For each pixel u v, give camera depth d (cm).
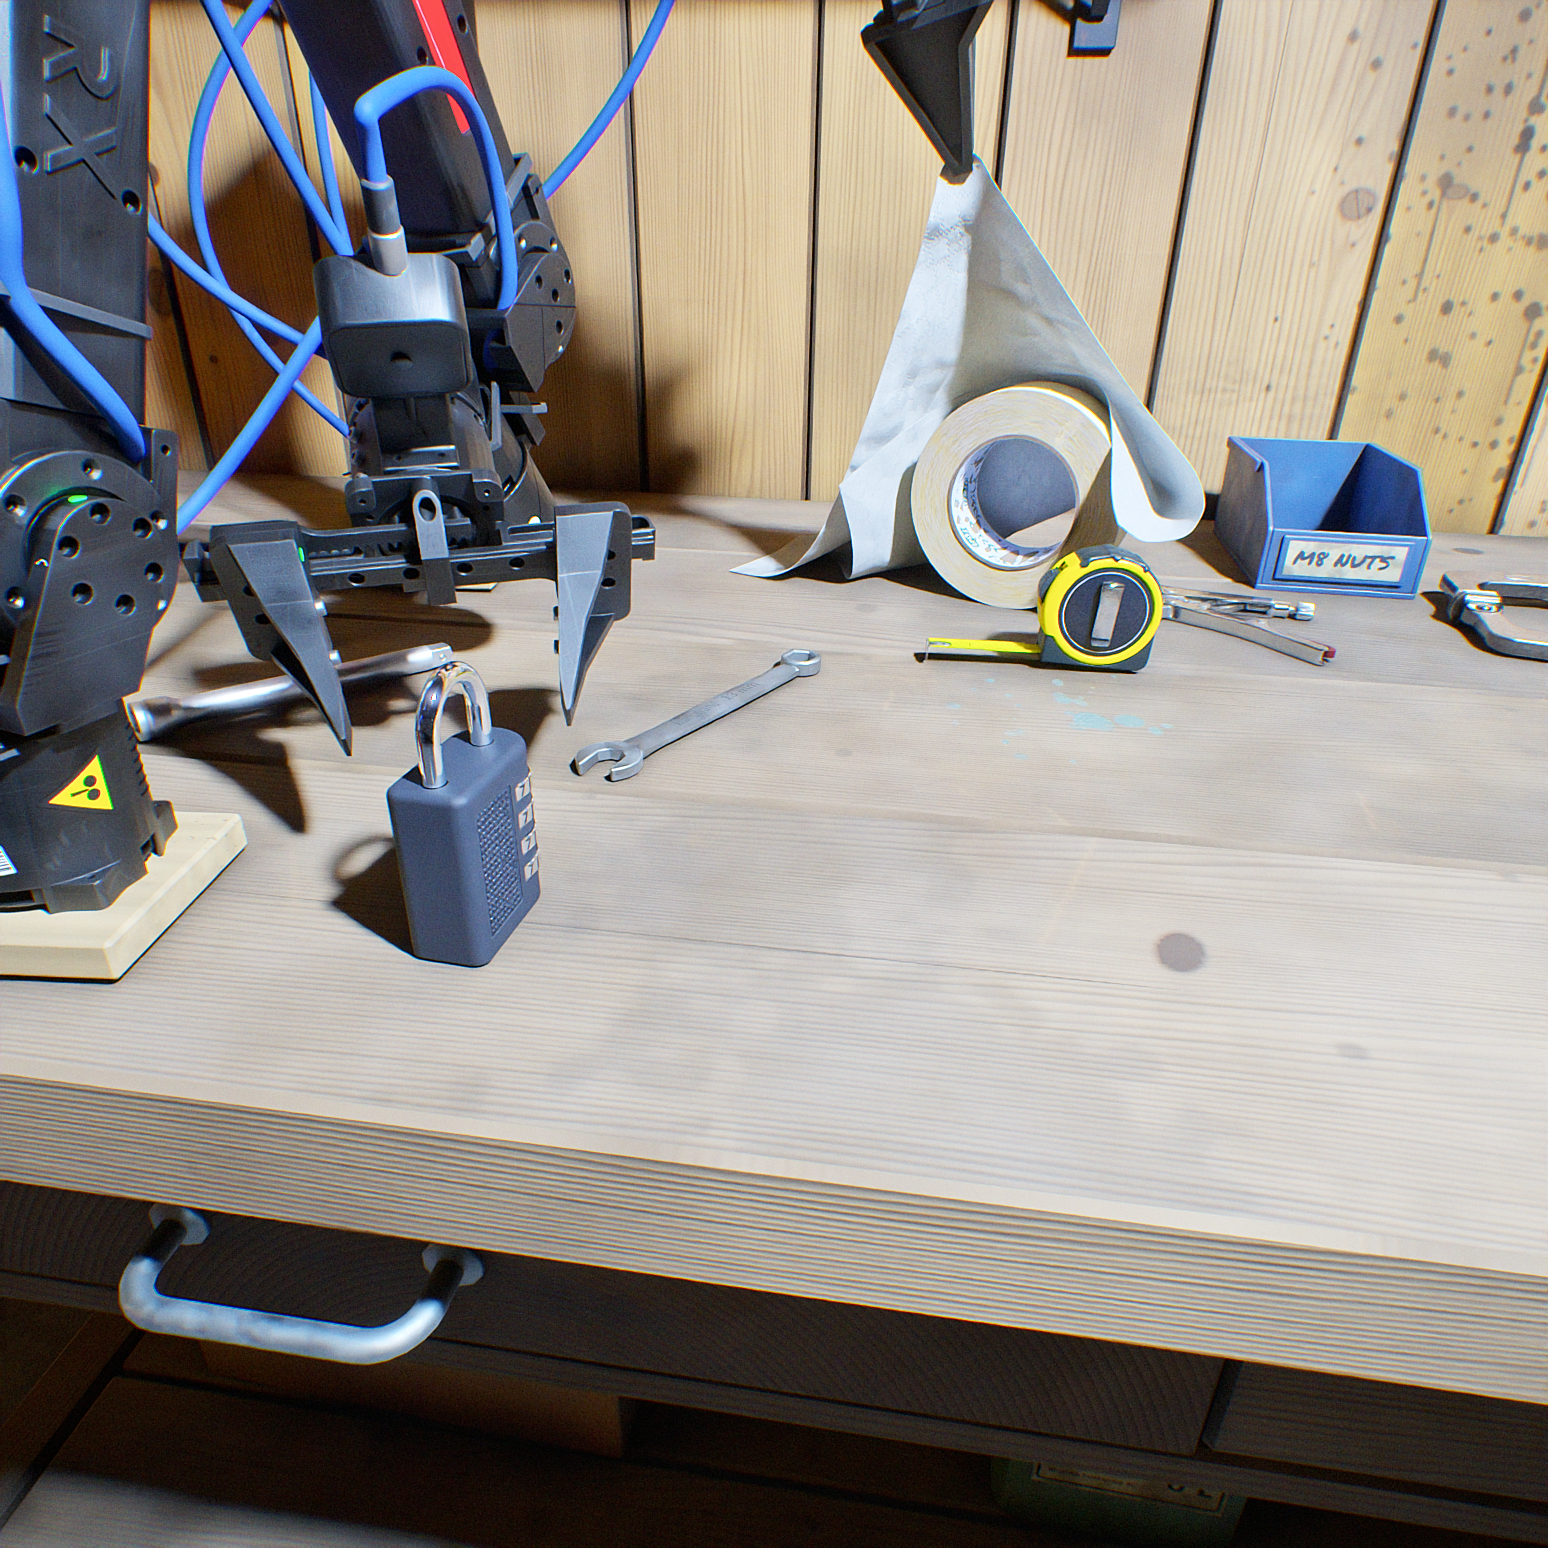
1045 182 79.8
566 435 94.0
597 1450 76.2
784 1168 26.4
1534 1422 31.8
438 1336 37.4
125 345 31.1
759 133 81.2
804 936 34.9
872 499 66.2
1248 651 60.0
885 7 50.9
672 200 84.2
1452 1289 24.7
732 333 88.0
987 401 61.8
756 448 92.0
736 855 39.4
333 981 32.4
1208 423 85.8
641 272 86.9
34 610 28.9
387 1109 27.8
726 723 50.0
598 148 83.3
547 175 84.7
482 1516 72.7
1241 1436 34.1
